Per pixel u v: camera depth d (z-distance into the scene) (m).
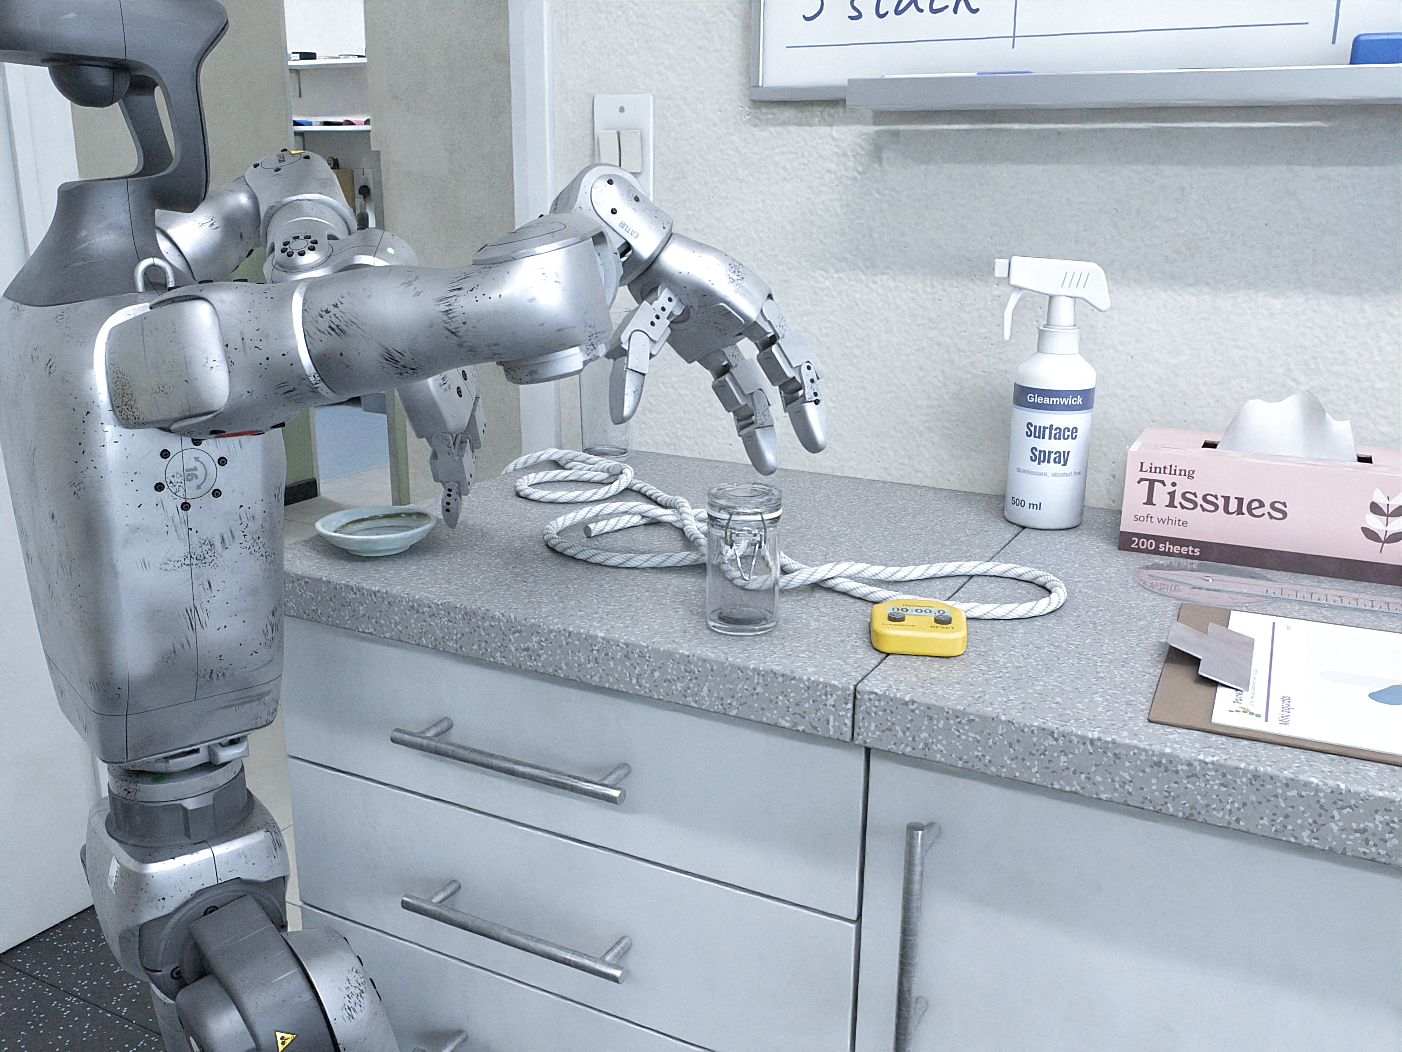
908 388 1.246
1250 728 0.699
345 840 1.061
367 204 6.702
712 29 1.252
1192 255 1.096
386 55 3.016
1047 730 0.711
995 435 1.216
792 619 0.874
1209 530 1.012
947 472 1.248
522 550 1.028
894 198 1.207
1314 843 0.657
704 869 0.888
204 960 0.821
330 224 0.911
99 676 0.743
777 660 0.800
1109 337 1.144
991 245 1.174
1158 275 1.112
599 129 1.331
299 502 4.730
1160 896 0.735
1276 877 0.700
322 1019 0.800
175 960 0.830
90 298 0.703
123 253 0.740
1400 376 1.043
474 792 0.976
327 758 1.047
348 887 1.074
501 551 1.024
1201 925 0.727
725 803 0.866
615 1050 0.971
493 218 2.983
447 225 3.051
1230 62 1.035
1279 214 1.056
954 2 1.126
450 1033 1.057
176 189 0.758
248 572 0.769
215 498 0.743
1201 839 0.715
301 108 6.760
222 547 0.754
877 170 1.208
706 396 1.355
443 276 0.633
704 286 0.801
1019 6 1.101
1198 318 1.105
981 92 1.054
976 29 1.123
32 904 2.013
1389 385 1.048
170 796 0.830
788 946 0.870
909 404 1.249
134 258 0.742
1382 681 0.766
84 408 0.689
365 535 1.035
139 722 0.770
